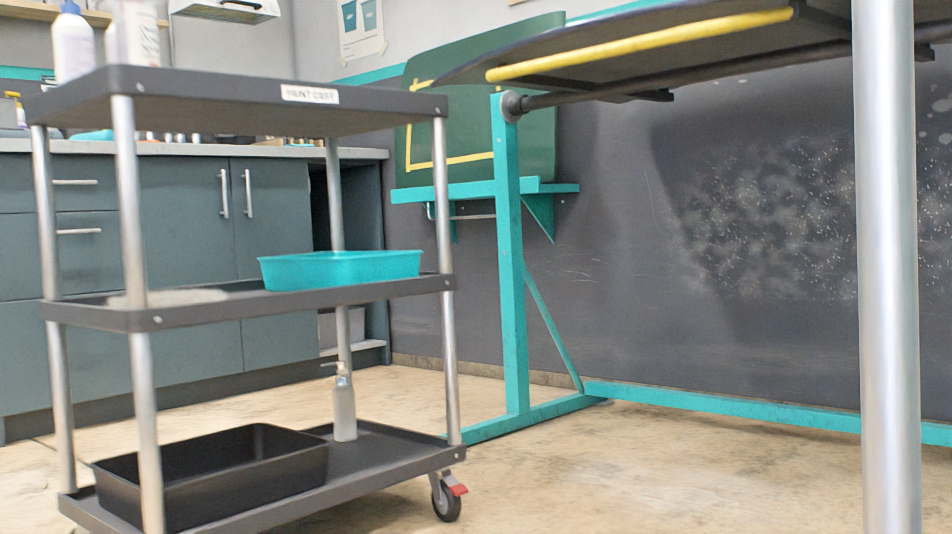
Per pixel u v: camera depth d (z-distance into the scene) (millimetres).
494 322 3017
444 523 1619
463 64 1746
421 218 3256
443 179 1601
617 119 2567
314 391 2978
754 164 2262
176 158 2747
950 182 1925
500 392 2798
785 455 1940
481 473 1923
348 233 3542
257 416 2628
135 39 1224
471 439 2151
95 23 3083
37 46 3004
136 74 1163
